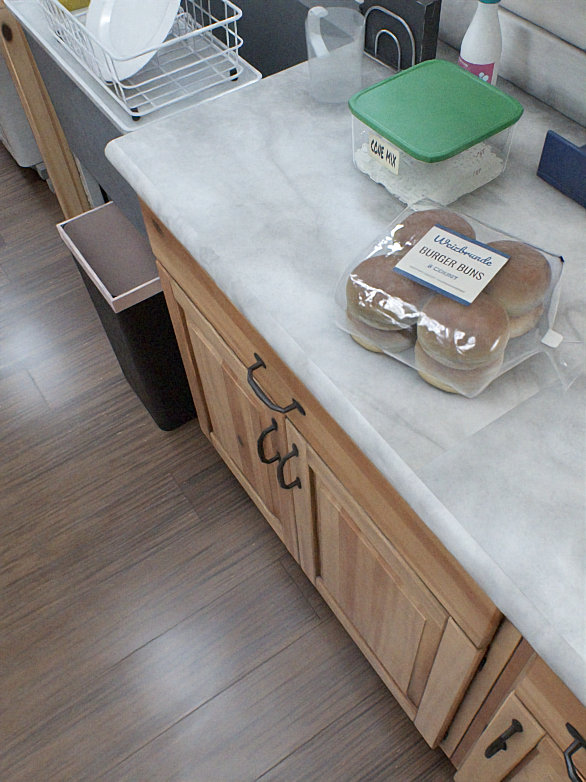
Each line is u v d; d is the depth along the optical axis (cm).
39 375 207.7
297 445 111.9
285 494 134.6
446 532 75.0
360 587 121.3
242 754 146.2
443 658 101.0
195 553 172.6
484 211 103.2
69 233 167.4
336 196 106.8
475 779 117.3
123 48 127.9
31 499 183.6
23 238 243.5
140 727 150.2
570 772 72.7
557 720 77.5
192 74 132.8
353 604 131.3
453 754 130.3
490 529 74.2
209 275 101.7
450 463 79.0
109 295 150.8
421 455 79.8
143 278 189.1
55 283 229.8
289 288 96.0
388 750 145.3
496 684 94.3
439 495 76.8
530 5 112.7
